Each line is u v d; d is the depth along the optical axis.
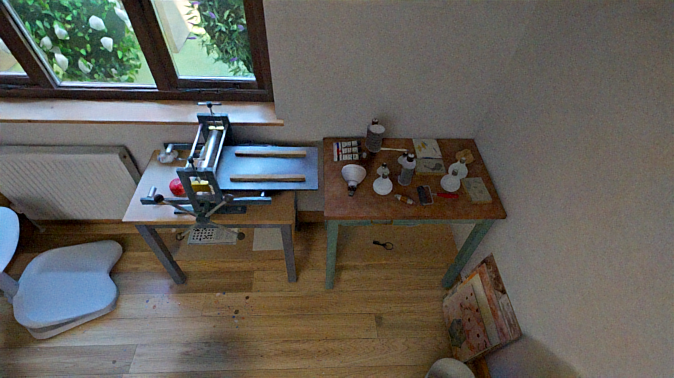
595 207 1.122
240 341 1.975
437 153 1.844
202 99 1.888
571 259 1.228
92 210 2.190
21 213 2.219
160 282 2.182
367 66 1.612
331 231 1.694
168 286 2.167
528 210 1.478
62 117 1.752
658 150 0.916
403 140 1.916
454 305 2.024
